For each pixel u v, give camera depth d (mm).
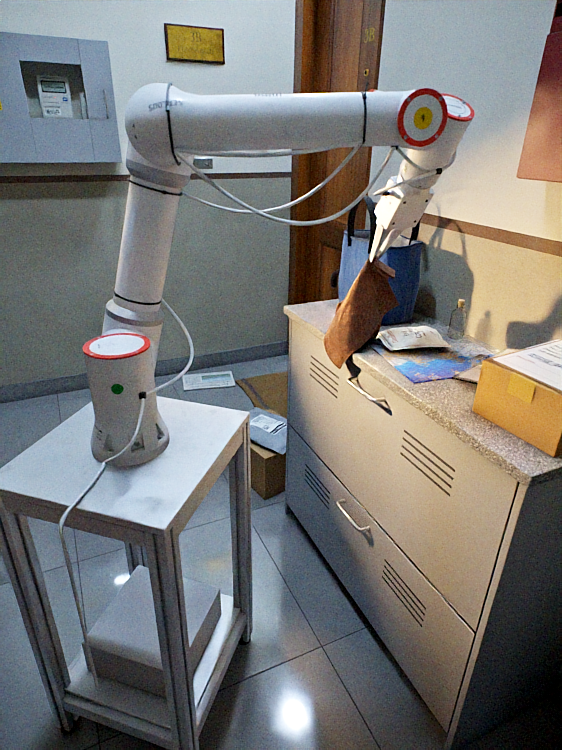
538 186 1077
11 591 1558
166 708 1108
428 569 1106
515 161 1118
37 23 2053
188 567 1651
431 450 1023
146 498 840
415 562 1148
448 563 1037
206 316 2899
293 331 1535
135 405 893
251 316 3022
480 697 1100
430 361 1167
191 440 998
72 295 2544
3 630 1438
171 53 2279
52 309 2532
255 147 766
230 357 3067
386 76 1456
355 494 1354
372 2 2031
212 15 2296
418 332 1224
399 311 1380
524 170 1001
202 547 1731
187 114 717
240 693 1286
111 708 1117
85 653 1148
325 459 1487
